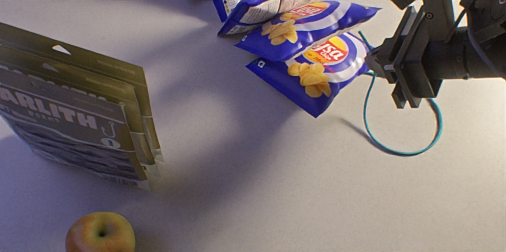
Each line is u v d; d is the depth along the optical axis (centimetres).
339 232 50.0
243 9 53.0
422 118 58.8
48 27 61.2
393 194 52.9
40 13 62.3
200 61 60.5
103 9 63.7
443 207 52.6
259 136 55.4
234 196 51.1
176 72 59.2
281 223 50.0
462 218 52.1
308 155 54.6
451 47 44.3
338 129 56.9
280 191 51.9
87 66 37.9
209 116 56.2
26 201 48.8
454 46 44.1
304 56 56.7
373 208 51.8
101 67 37.3
